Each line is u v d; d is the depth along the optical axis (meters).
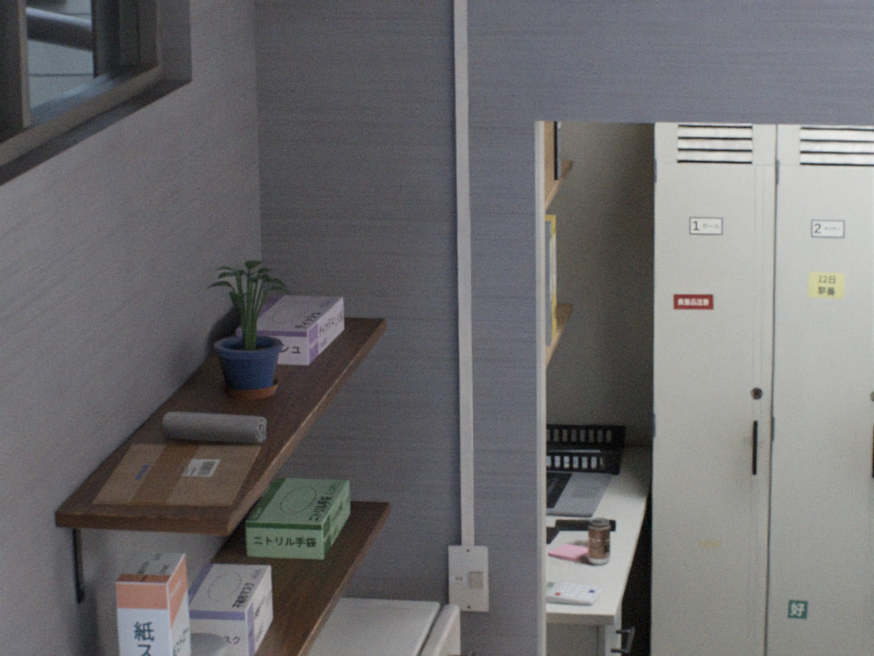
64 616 3.049
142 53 3.573
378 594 4.182
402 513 4.138
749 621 6.084
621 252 6.441
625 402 6.539
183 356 3.594
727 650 6.112
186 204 3.588
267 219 4.051
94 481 3.119
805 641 6.072
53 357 2.987
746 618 6.083
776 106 3.863
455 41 3.913
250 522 3.771
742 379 5.935
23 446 2.880
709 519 6.036
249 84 3.951
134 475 3.129
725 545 6.045
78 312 3.083
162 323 3.476
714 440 5.984
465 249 3.994
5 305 2.805
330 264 4.052
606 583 5.494
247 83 3.938
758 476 5.988
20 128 3.016
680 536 6.059
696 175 5.831
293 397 3.505
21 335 2.864
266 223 4.053
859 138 5.739
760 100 3.865
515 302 4.014
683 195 5.849
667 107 3.893
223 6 3.768
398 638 3.870
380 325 3.927
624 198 6.404
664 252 5.891
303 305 3.831
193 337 3.648
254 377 3.489
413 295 4.041
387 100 3.967
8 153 2.930
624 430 6.490
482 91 3.937
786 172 5.793
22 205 2.855
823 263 5.831
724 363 5.933
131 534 3.342
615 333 6.498
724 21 3.843
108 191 3.198
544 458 4.179
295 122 4.002
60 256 3.004
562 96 3.917
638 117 3.905
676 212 5.862
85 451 3.126
